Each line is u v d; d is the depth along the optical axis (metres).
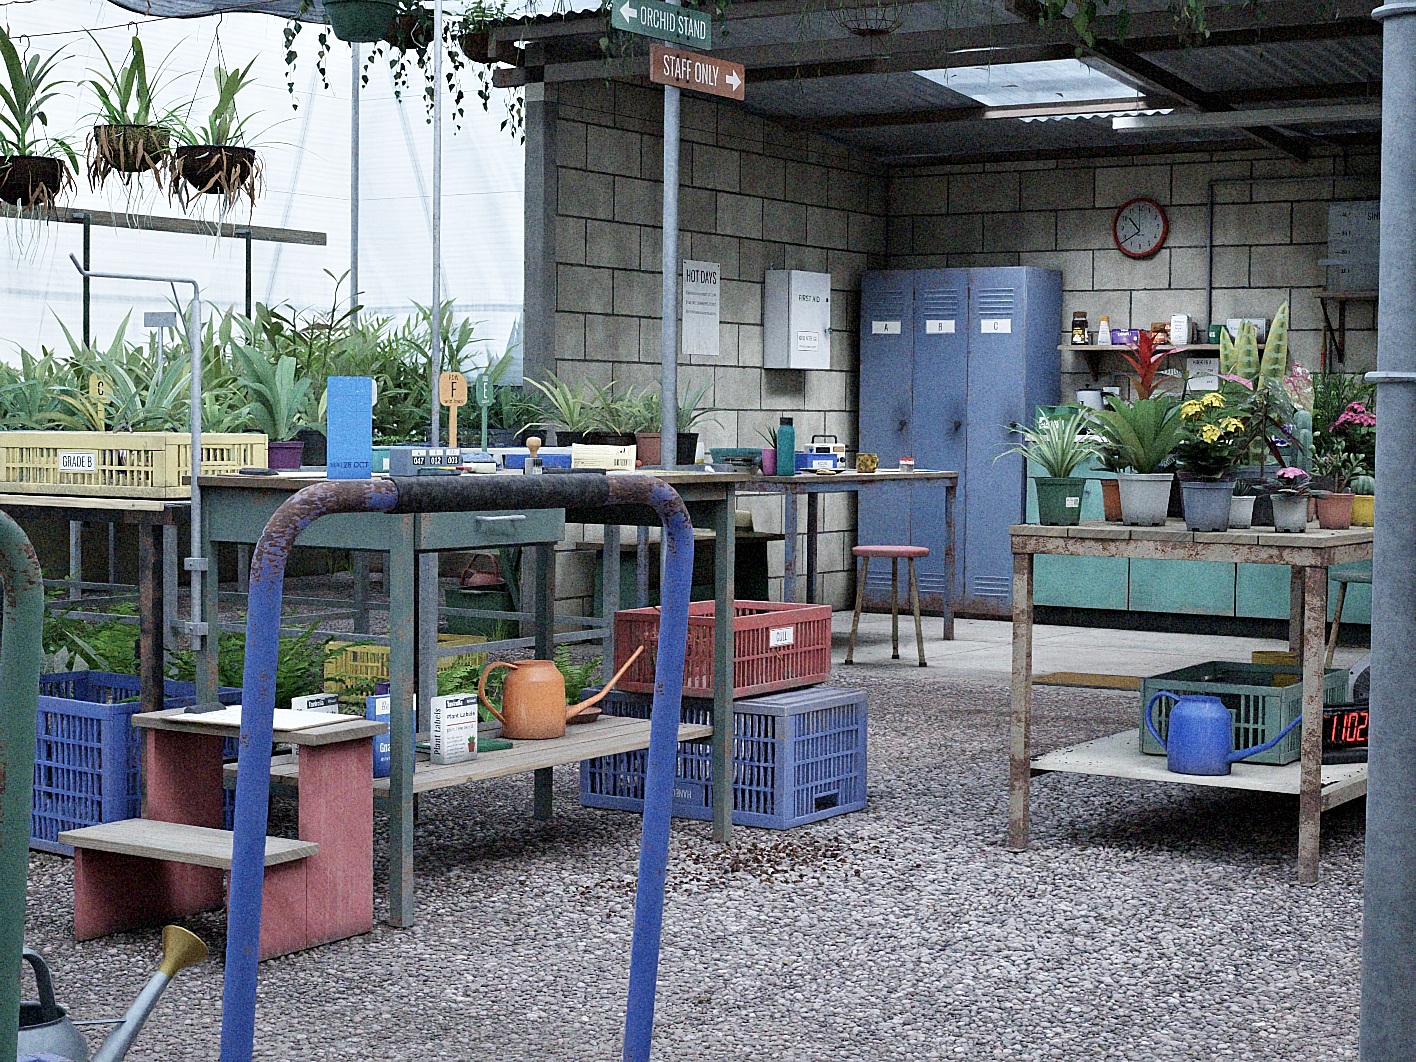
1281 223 11.013
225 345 12.645
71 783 5.145
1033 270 11.353
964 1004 3.994
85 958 4.248
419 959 4.271
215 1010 3.895
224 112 5.955
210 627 4.784
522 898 4.816
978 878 5.082
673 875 5.070
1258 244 11.078
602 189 10.084
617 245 10.190
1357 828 5.725
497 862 5.188
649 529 10.469
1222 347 5.975
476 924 4.575
